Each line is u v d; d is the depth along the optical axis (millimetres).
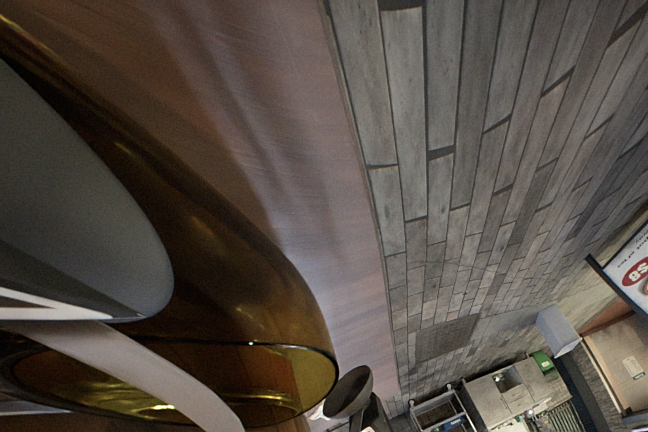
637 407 3852
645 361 4085
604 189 1144
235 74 88
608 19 759
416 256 894
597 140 944
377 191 659
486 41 632
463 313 1605
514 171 818
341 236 117
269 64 88
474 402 3190
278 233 108
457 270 1098
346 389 140
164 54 85
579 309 2563
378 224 719
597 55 786
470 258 1042
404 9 560
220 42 85
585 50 760
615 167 1092
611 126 945
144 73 86
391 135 614
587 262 1537
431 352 2054
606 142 974
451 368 2737
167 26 84
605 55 800
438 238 858
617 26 782
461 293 1332
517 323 2213
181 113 89
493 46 642
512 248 1099
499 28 638
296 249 114
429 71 602
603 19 751
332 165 100
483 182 781
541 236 1128
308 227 110
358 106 576
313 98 92
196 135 92
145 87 87
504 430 3792
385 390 399
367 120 589
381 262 142
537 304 1926
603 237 1460
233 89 88
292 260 117
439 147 670
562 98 787
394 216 719
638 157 1139
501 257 1128
